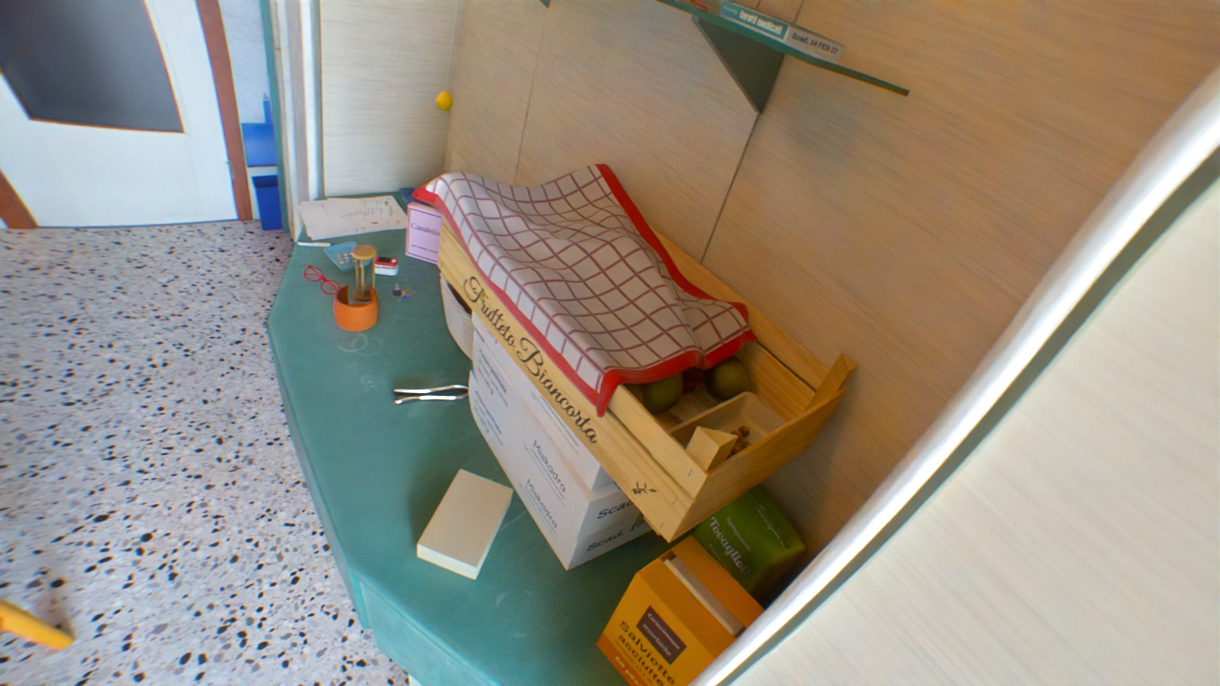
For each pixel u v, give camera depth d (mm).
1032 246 517
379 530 814
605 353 621
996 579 226
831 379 718
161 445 1446
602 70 994
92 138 1889
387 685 1190
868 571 283
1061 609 205
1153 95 416
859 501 755
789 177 737
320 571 1346
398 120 1511
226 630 1155
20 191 1876
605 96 1003
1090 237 158
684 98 852
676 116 875
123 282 1876
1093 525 191
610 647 755
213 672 1085
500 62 1291
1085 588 197
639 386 684
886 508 242
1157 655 182
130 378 1578
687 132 864
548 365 681
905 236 628
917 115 580
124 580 1163
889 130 611
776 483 874
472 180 778
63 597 1109
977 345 585
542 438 815
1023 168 507
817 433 762
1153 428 171
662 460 565
